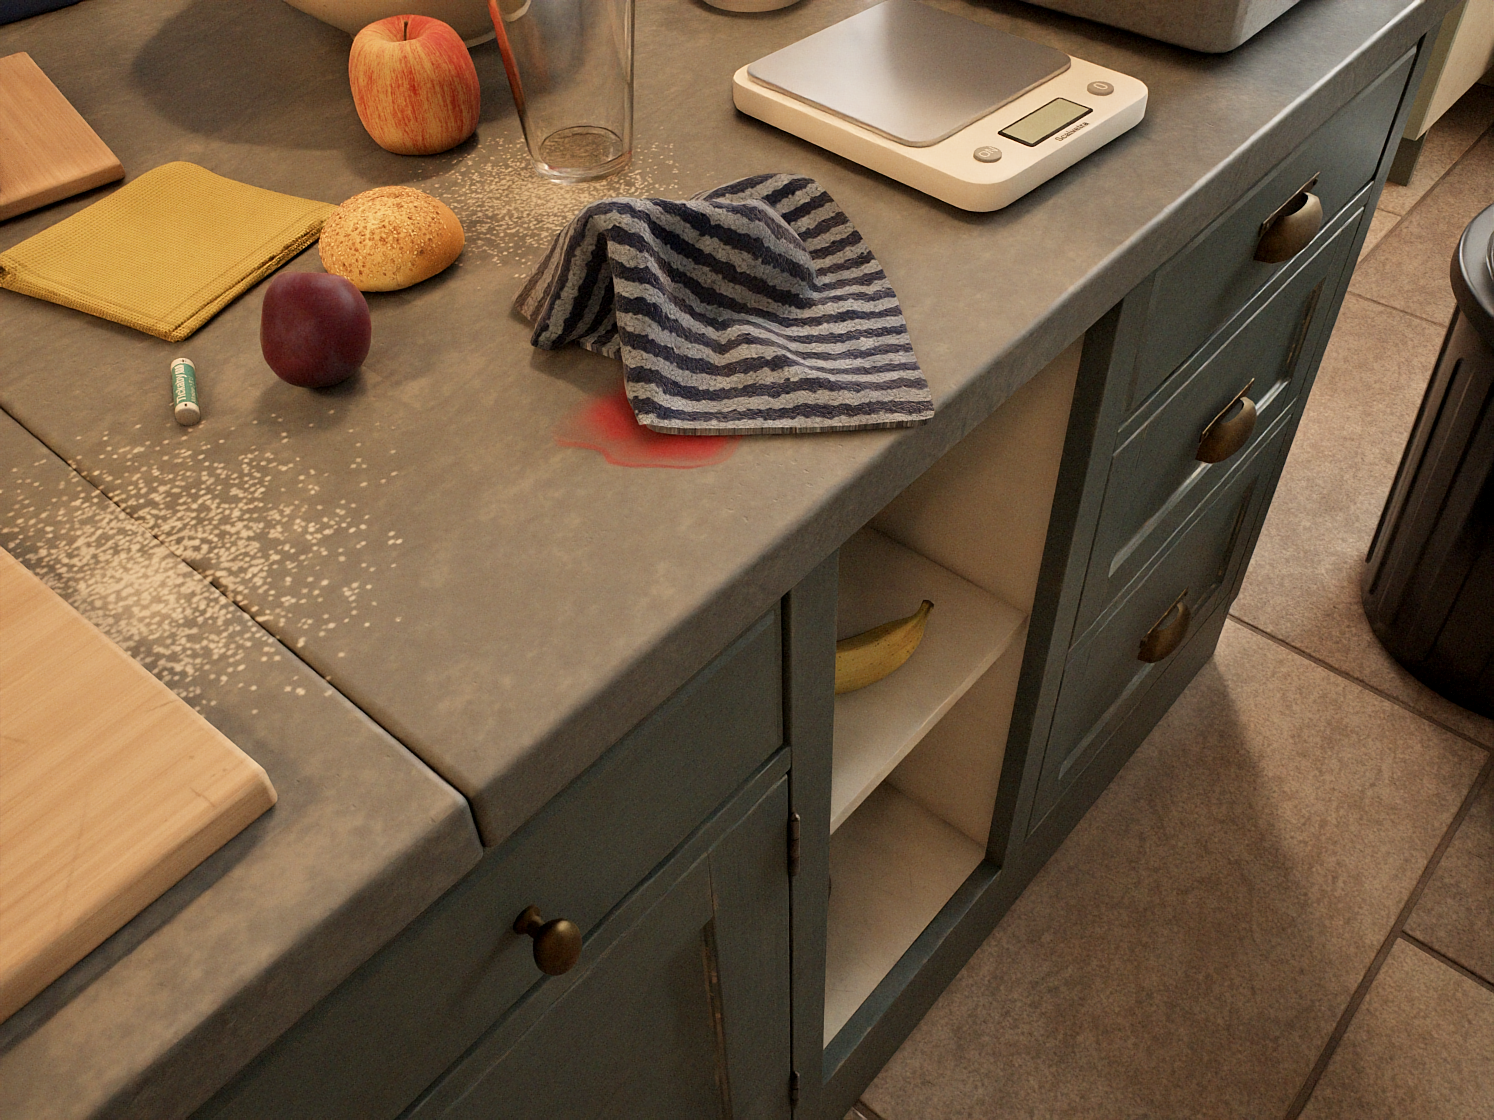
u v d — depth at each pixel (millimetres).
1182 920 1410
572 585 520
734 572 524
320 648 500
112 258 695
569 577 523
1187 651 1510
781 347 612
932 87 770
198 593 522
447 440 587
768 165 760
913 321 644
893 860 1296
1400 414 2012
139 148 796
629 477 566
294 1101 505
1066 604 1023
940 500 1049
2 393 622
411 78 735
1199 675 1653
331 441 589
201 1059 401
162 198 738
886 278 661
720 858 721
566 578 523
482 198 742
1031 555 1013
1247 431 1129
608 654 493
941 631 1042
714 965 798
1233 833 1486
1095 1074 1293
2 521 556
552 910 597
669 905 697
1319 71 829
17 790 431
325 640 502
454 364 629
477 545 538
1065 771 1304
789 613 647
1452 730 1584
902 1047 1317
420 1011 547
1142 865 1459
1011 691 1129
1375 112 1057
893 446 581
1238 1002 1342
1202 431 1099
